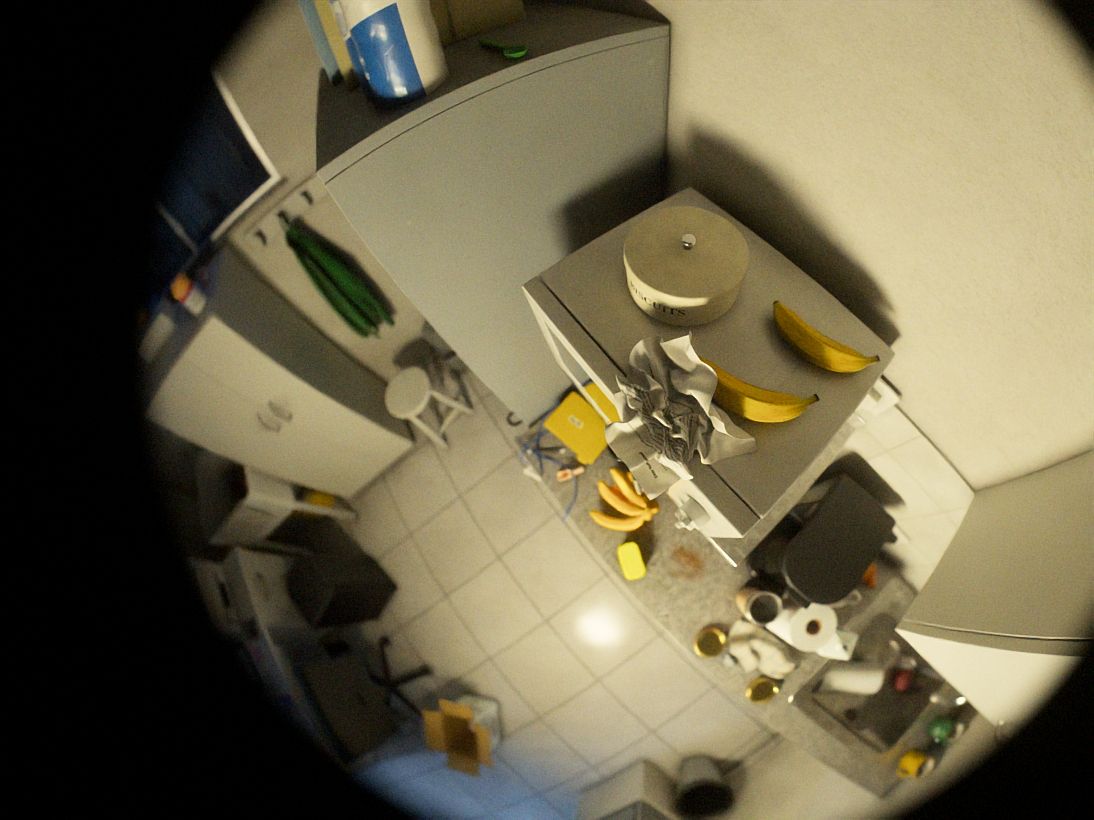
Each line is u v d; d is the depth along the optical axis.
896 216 0.402
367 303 1.440
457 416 1.999
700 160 0.629
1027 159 0.220
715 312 0.485
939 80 0.250
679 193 0.633
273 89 0.606
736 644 0.775
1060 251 0.234
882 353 0.486
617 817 0.713
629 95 0.517
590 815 0.767
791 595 0.606
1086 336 0.239
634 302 0.517
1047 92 0.160
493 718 1.148
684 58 0.491
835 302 0.527
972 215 0.312
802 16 0.314
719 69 0.462
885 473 0.705
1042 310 0.284
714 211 0.612
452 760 0.846
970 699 0.298
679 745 1.181
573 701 1.296
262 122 0.648
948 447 0.523
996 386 0.389
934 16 0.204
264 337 0.880
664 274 0.456
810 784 0.725
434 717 0.957
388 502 1.723
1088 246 0.200
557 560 1.658
